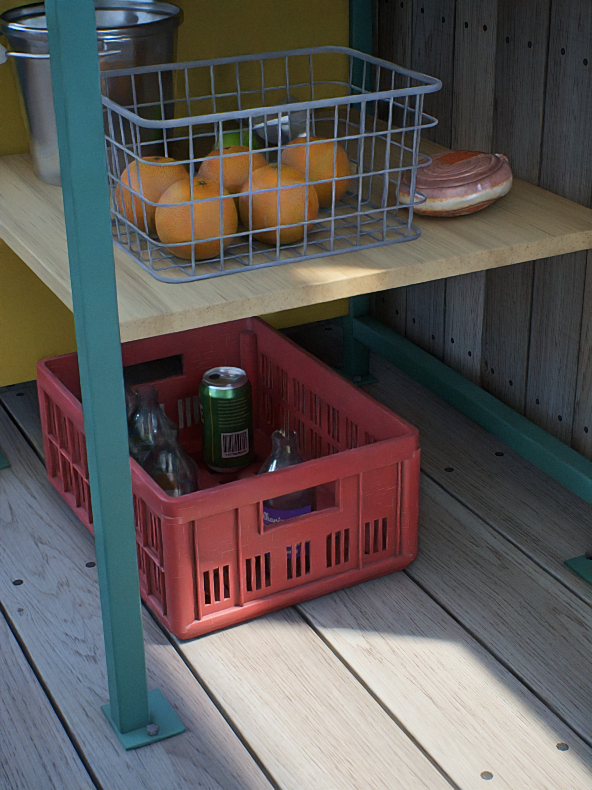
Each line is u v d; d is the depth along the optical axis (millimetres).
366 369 1966
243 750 1240
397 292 1954
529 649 1372
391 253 1267
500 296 1712
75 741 1264
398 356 1819
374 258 1256
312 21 1726
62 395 1543
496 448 1768
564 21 1486
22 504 1655
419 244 1289
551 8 1507
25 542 1574
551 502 1639
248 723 1274
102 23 1555
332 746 1243
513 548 1546
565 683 1322
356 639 1392
